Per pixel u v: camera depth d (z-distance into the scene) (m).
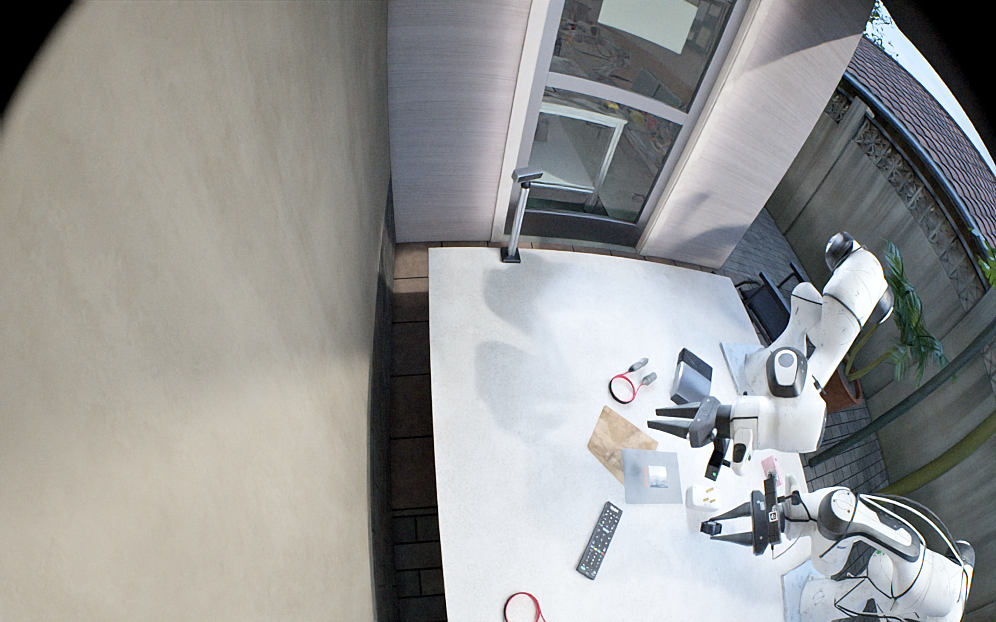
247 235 0.298
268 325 0.374
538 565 0.764
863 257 0.396
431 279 1.020
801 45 0.764
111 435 0.122
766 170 1.634
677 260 2.462
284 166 0.366
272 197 0.347
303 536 0.457
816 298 0.738
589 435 0.902
